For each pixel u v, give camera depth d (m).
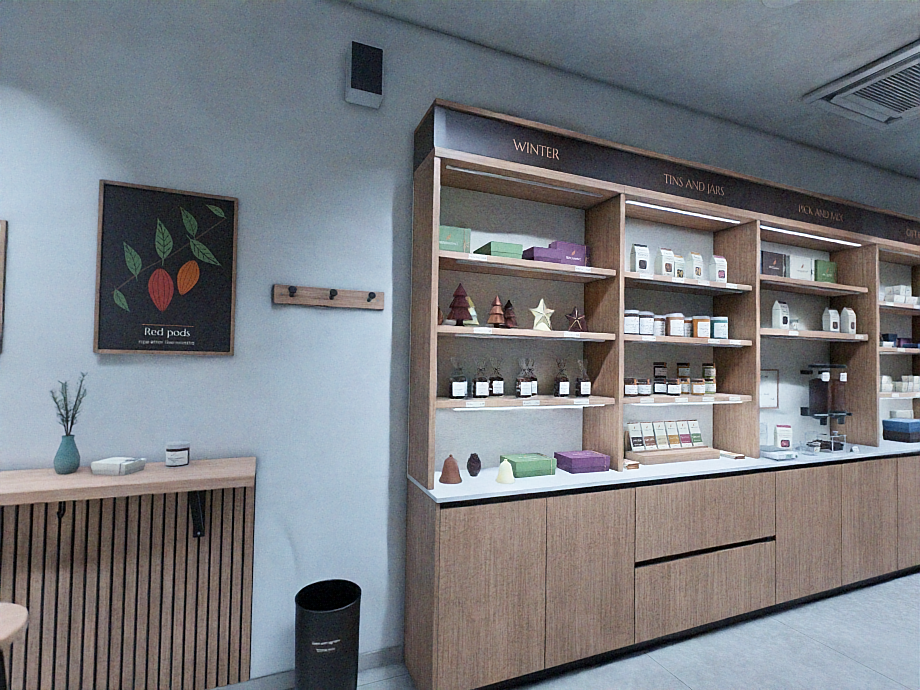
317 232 2.027
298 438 1.983
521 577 1.933
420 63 2.223
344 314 2.066
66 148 1.692
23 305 1.638
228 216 1.886
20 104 1.644
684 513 2.291
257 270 1.932
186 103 1.842
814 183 3.373
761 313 3.105
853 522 2.822
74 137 1.702
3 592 1.592
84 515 1.682
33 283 1.649
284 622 1.949
